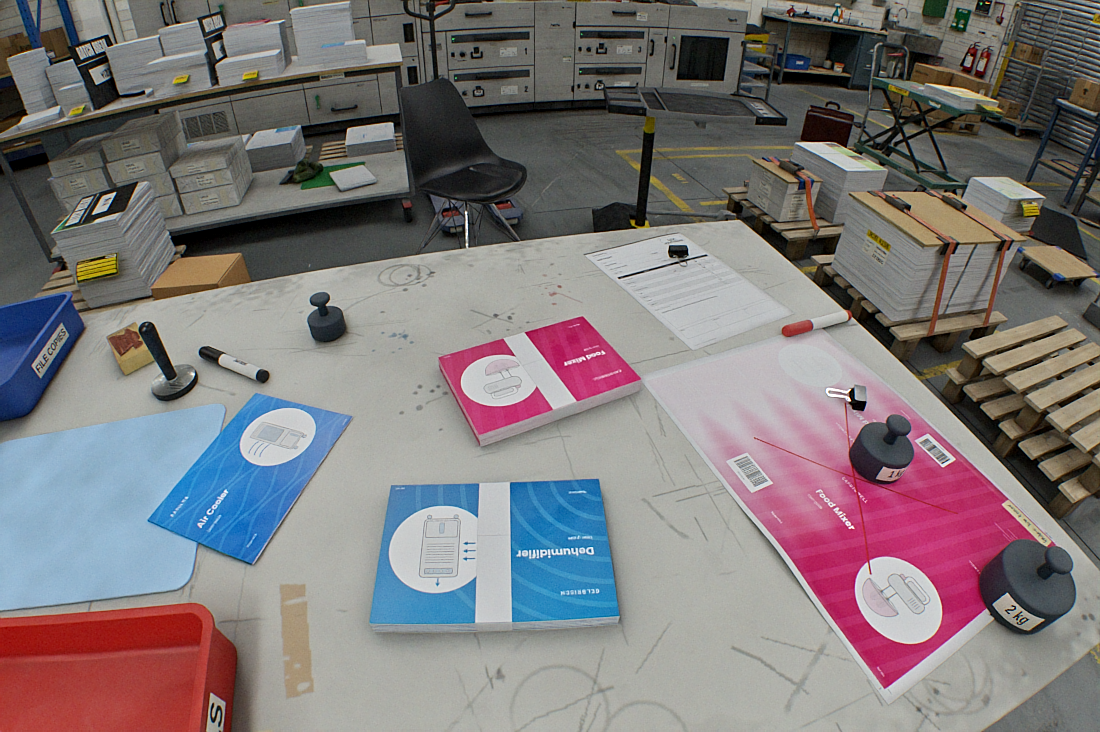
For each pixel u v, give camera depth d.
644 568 0.481
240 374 0.678
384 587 0.442
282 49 2.417
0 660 0.357
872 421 0.622
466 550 0.474
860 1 6.585
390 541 0.478
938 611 0.430
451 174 2.359
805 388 0.669
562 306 0.802
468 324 0.765
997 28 6.280
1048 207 3.737
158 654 0.388
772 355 0.720
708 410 0.638
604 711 0.382
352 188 2.854
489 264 0.895
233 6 3.456
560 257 0.915
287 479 0.545
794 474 0.561
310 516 0.515
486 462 0.576
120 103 2.175
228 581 0.453
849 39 6.551
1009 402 1.672
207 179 2.600
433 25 2.959
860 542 0.490
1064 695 1.022
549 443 0.597
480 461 0.576
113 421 0.603
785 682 0.394
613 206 2.772
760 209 2.839
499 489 0.526
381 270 0.881
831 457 0.579
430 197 3.054
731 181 3.531
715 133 4.439
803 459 0.577
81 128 3.590
